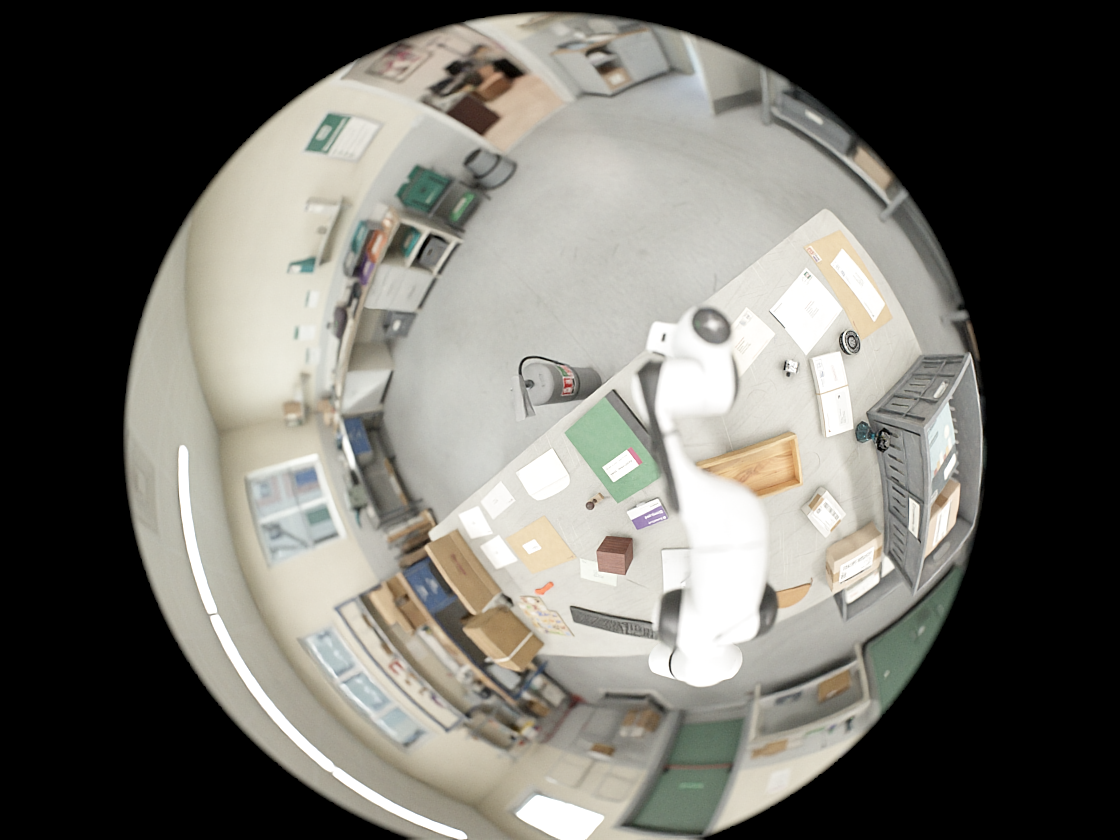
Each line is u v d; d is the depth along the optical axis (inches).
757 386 20.30
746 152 19.41
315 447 105.61
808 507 17.54
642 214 43.68
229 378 43.13
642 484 28.44
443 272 83.26
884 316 7.50
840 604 17.46
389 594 86.88
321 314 71.53
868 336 10.22
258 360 55.51
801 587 18.31
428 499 120.87
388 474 137.46
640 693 76.31
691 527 11.04
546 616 44.67
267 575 49.30
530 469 37.77
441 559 45.00
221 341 29.39
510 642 44.96
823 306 13.29
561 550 38.27
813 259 11.95
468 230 72.42
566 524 36.79
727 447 23.31
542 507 38.52
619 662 77.97
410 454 121.63
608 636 37.67
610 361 58.48
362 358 100.92
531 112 41.39
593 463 31.29
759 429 20.99
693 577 10.25
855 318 10.85
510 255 65.82
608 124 33.95
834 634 26.79
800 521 19.00
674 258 43.94
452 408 93.20
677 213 39.27
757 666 44.53
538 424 73.27
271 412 81.67
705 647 9.56
